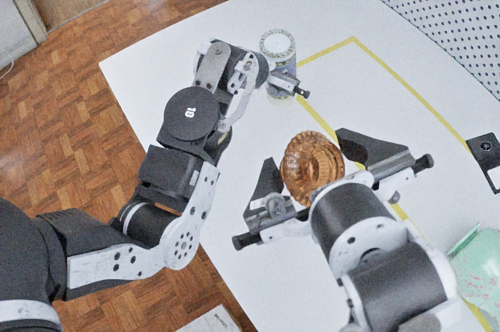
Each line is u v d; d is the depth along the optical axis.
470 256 0.529
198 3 2.209
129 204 0.418
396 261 0.189
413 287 0.174
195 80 0.409
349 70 0.880
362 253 0.231
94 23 2.218
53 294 0.261
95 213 1.541
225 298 1.340
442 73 0.867
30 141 1.769
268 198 0.290
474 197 0.694
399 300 0.174
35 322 0.192
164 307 1.333
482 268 0.505
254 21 0.991
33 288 0.214
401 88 0.846
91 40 2.126
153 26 2.126
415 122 0.795
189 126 0.394
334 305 0.620
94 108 1.834
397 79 0.860
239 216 0.715
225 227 0.706
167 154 0.402
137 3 2.278
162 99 0.870
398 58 0.896
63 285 0.264
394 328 0.172
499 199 0.686
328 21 0.977
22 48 2.121
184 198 0.402
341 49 0.918
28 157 1.718
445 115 0.801
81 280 0.284
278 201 0.286
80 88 1.919
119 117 1.789
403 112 0.810
